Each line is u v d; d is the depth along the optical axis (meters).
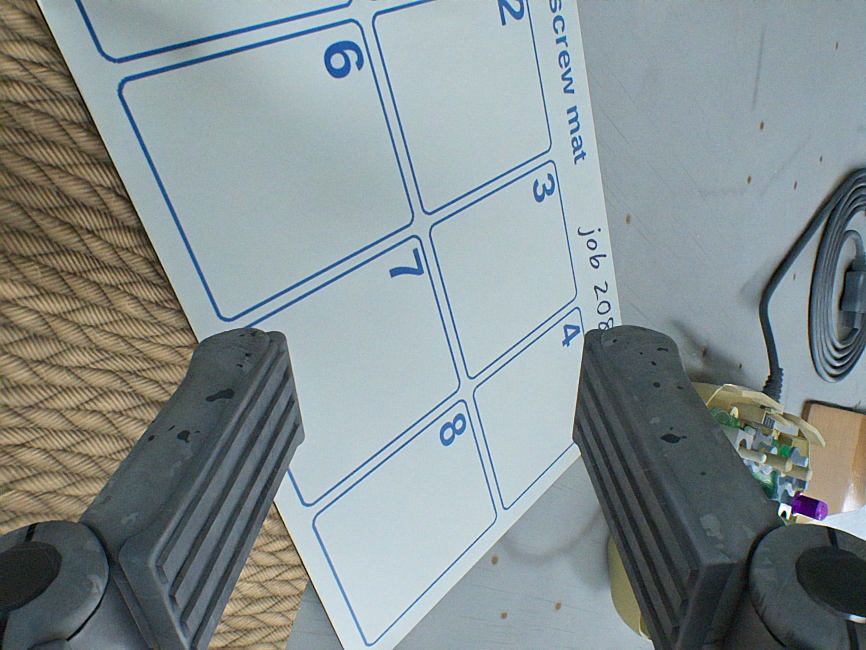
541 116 0.182
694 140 0.252
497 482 0.195
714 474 0.071
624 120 0.218
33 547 0.064
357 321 0.149
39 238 0.106
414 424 0.167
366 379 0.153
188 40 0.113
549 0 0.177
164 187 0.114
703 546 0.064
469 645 0.204
